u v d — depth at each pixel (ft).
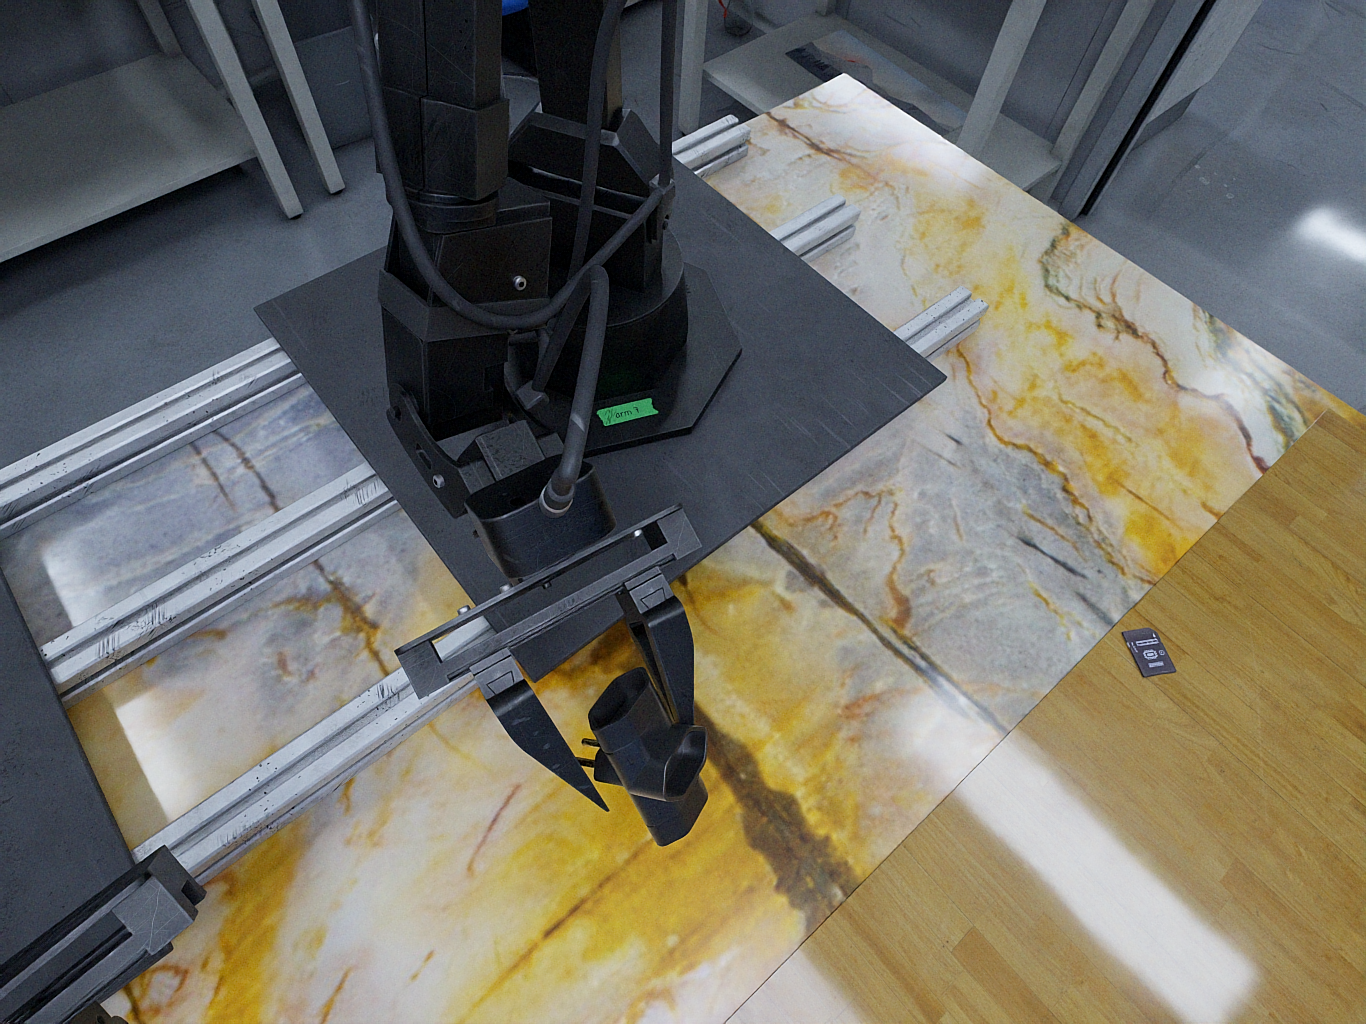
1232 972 1.429
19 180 5.757
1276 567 1.858
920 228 2.427
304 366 1.917
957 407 2.077
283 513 1.732
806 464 1.824
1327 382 5.963
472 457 1.205
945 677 1.701
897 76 6.810
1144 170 7.182
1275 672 1.725
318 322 1.990
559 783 1.561
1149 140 7.414
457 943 1.416
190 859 1.379
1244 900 1.490
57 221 5.557
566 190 1.583
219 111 6.246
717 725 1.631
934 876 1.492
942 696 1.679
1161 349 2.208
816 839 1.526
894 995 1.392
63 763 1.434
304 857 1.478
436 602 1.746
